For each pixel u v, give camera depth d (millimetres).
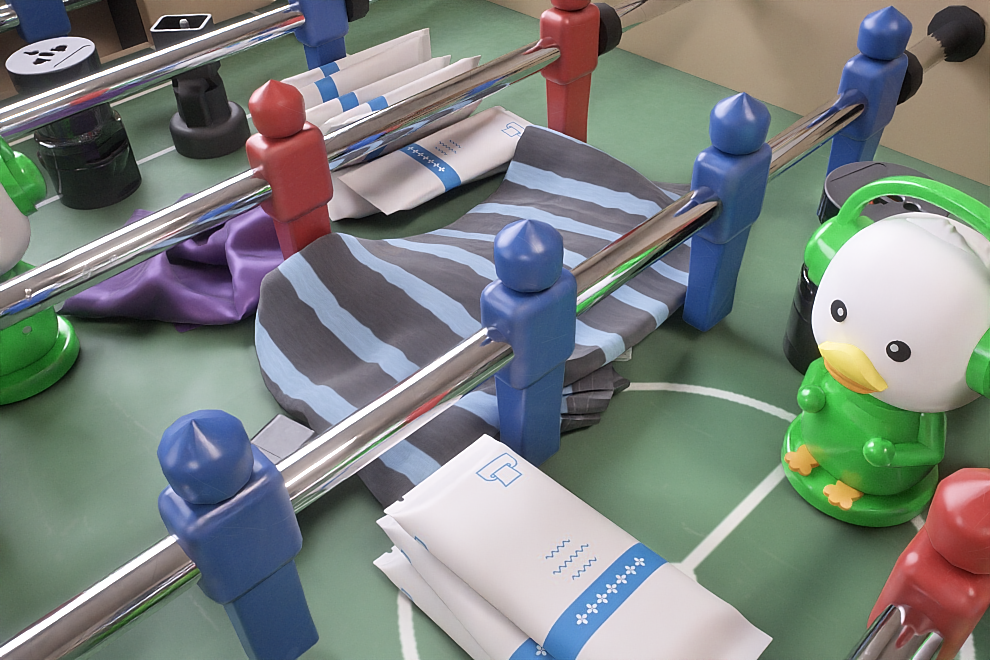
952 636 205
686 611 263
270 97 357
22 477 363
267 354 392
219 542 228
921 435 304
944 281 262
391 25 707
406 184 477
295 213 387
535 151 497
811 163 525
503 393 320
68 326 421
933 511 202
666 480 350
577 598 267
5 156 360
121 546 336
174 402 394
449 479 307
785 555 321
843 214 300
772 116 570
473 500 296
